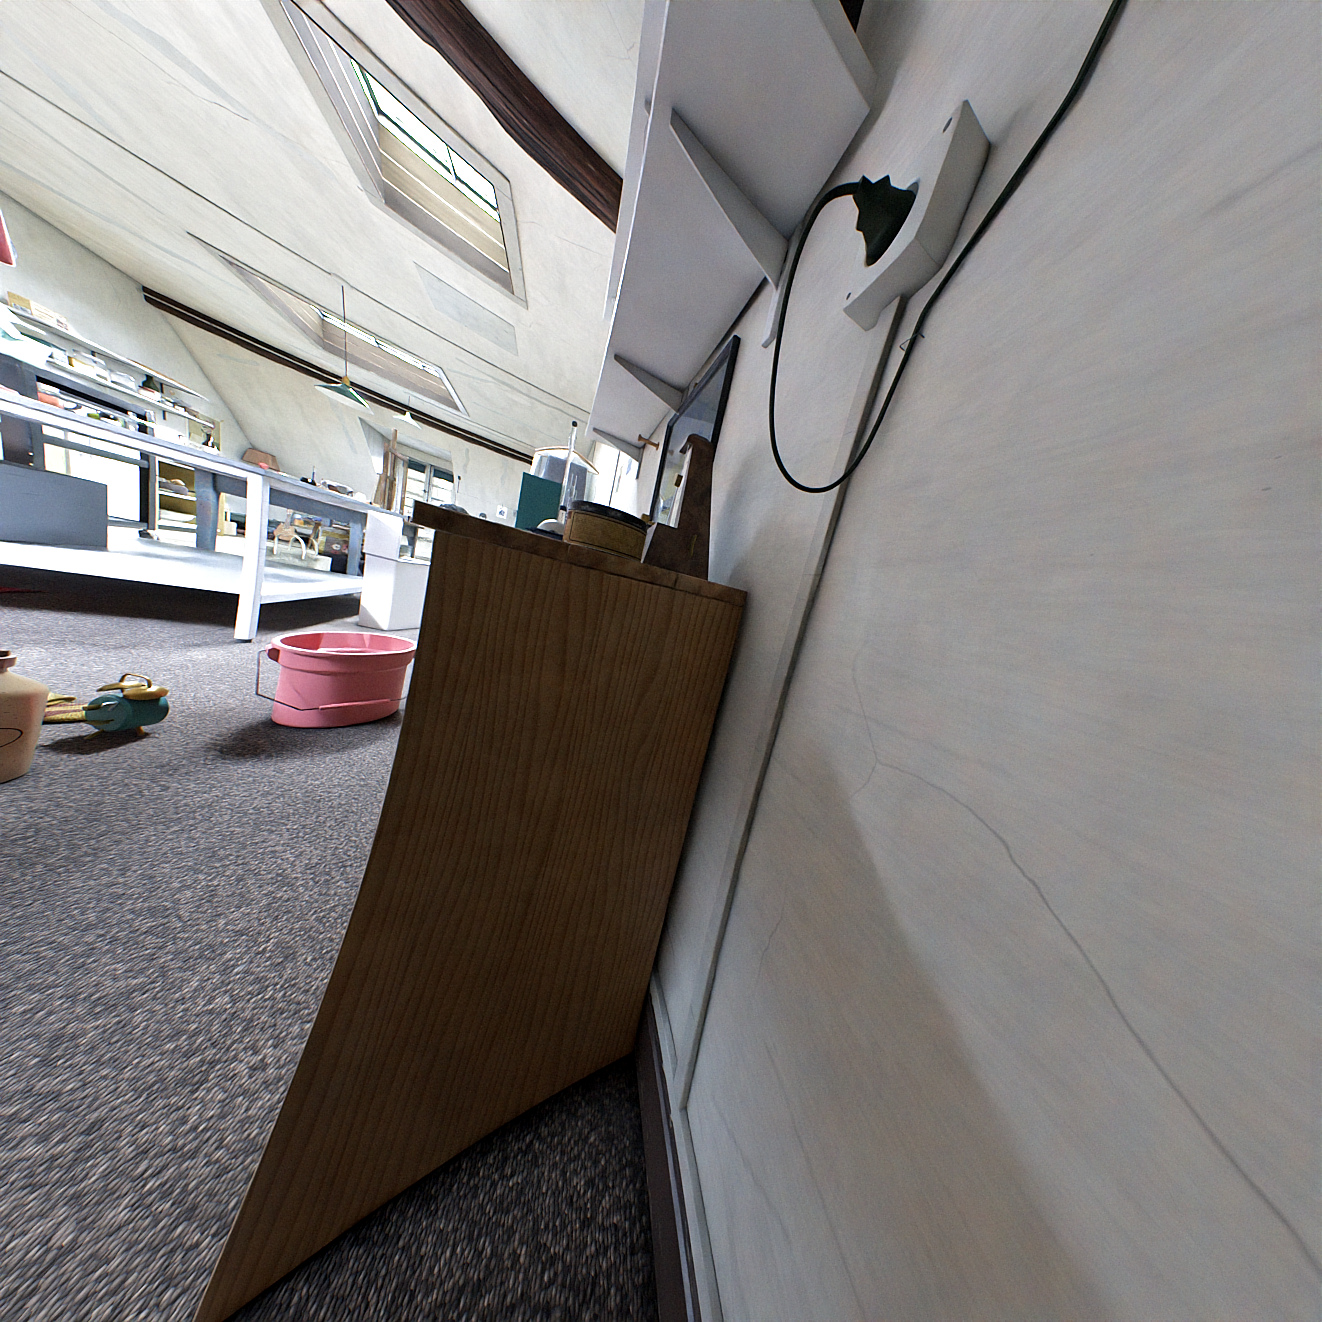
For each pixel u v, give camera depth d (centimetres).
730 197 49.3
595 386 327.4
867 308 34.5
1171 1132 16.6
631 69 120.3
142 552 197.0
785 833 34.4
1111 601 18.4
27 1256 41.8
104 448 365.5
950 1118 21.9
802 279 50.3
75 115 266.5
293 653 105.2
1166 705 16.8
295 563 274.1
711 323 69.2
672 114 45.5
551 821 41.0
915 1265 23.4
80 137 281.2
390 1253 41.0
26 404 139.3
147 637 154.3
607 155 157.4
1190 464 17.8
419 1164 43.2
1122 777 17.4
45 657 130.6
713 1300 35.4
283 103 201.7
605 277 215.1
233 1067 49.3
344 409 527.5
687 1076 41.8
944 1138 22.1
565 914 44.4
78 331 410.6
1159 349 19.6
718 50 41.5
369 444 567.0
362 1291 39.8
